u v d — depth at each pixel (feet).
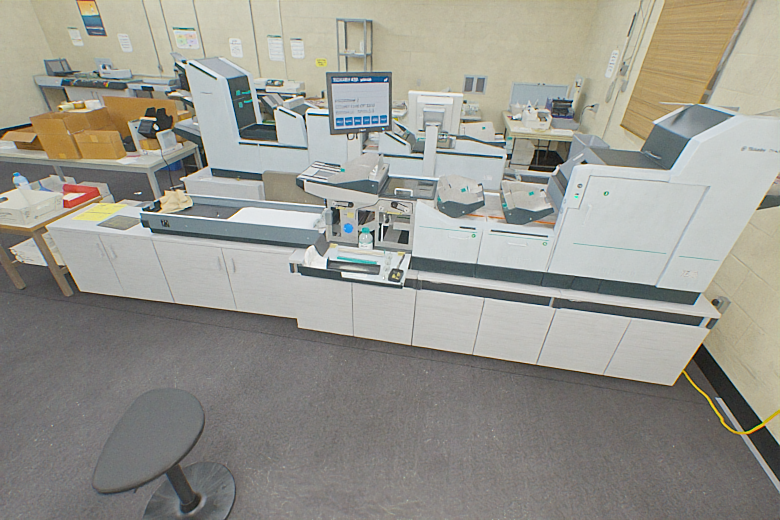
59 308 8.500
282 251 7.255
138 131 10.376
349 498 5.242
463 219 6.342
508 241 6.081
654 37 10.786
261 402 6.538
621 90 12.579
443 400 6.692
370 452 5.824
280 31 19.484
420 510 5.139
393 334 7.529
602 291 6.252
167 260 7.835
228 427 6.111
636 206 5.406
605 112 14.017
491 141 9.065
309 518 5.012
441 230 6.200
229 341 7.778
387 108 6.755
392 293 6.967
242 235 7.231
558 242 5.928
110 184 15.072
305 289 7.319
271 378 6.992
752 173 4.869
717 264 5.602
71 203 8.549
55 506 5.040
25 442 5.788
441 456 5.804
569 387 7.029
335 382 6.959
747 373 6.427
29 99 21.593
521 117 16.993
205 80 9.153
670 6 10.131
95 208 8.606
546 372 7.326
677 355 6.524
